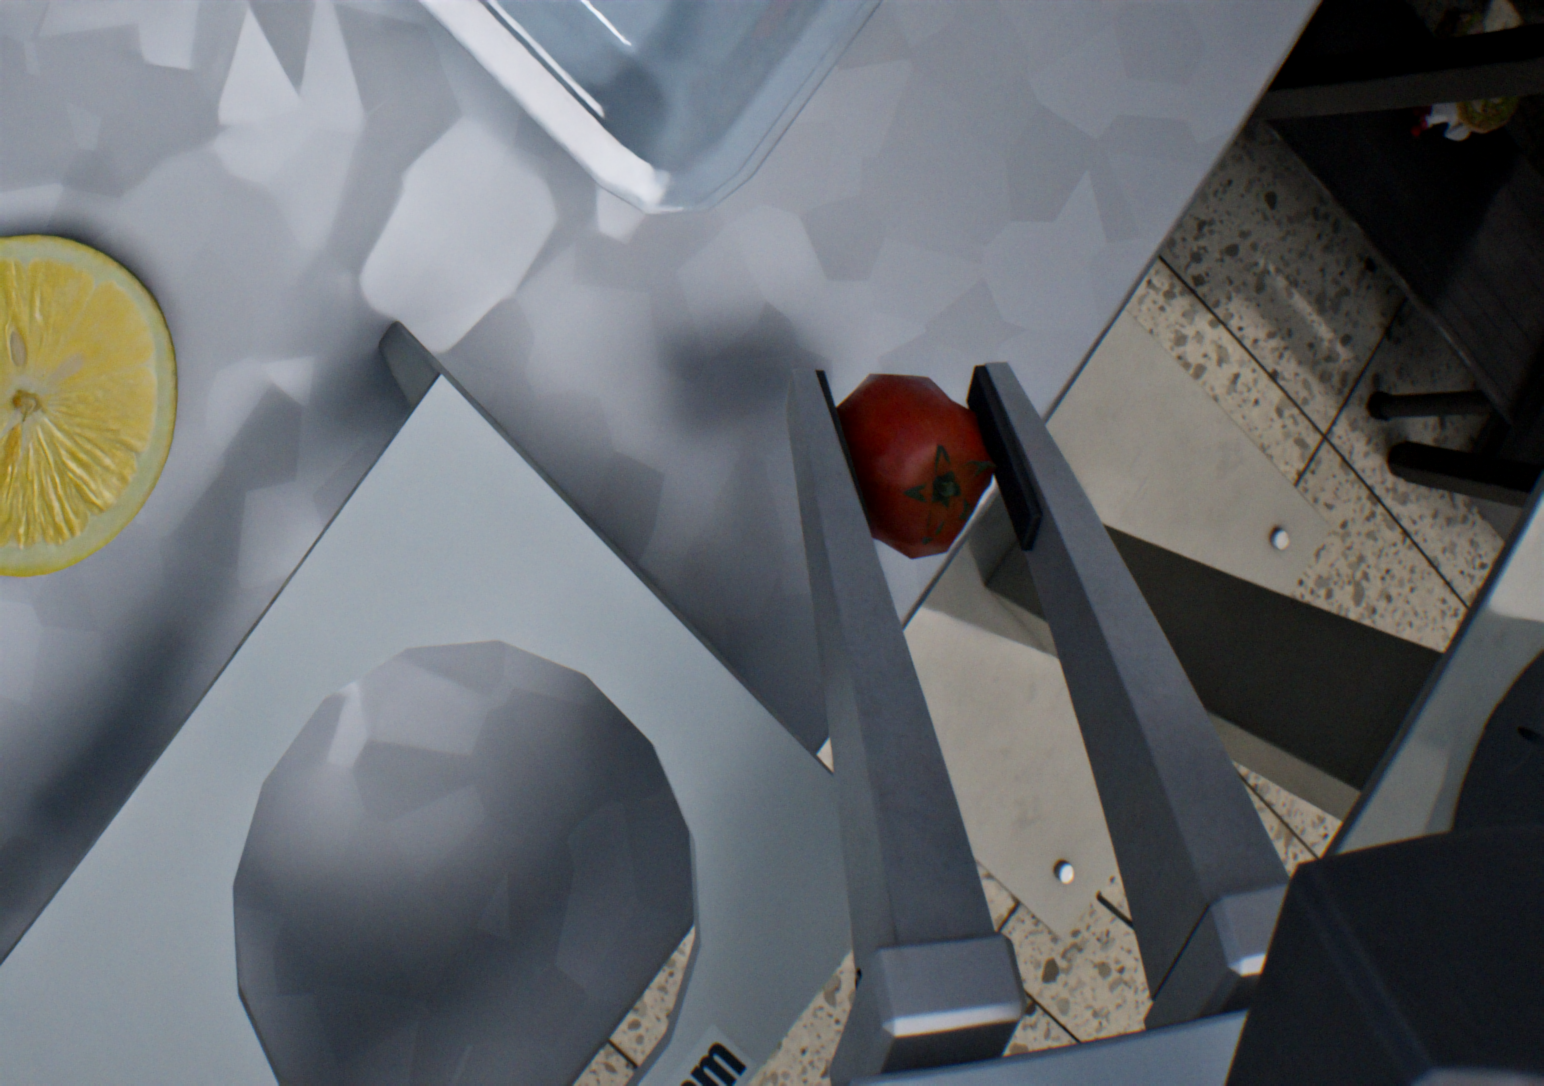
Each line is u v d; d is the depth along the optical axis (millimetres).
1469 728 799
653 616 270
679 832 373
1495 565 816
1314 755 1010
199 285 378
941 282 388
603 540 287
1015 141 392
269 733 265
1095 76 395
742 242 386
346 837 369
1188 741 231
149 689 370
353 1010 365
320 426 377
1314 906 123
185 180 380
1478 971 114
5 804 365
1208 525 1580
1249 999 202
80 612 370
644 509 379
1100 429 1583
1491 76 998
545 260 383
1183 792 224
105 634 370
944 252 389
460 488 270
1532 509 815
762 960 266
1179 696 238
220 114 382
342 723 371
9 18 382
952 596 1560
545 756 373
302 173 382
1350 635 1056
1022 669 1557
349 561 268
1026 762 1549
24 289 342
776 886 267
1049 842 1543
